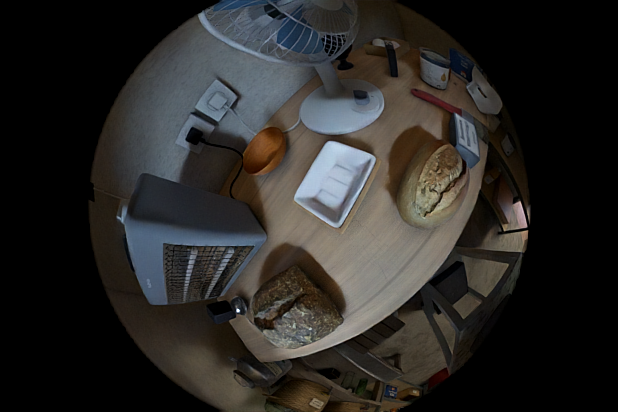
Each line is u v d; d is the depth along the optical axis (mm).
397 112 202
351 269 200
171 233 105
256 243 247
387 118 212
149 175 104
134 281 190
